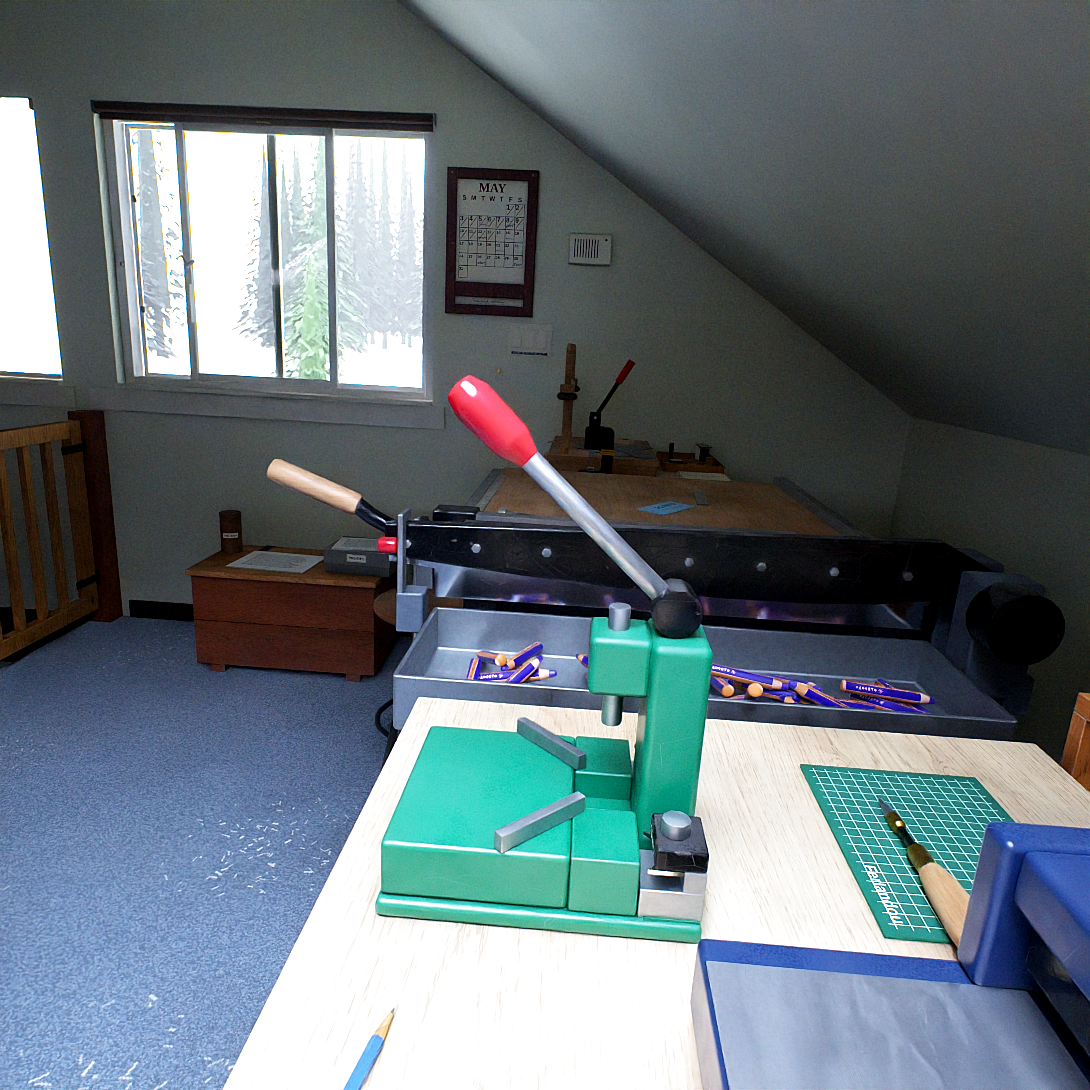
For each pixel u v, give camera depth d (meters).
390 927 0.459
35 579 2.711
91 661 2.735
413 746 0.663
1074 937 0.307
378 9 2.555
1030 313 1.323
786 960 0.380
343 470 2.963
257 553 2.814
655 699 0.472
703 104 1.504
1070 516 1.834
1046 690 1.883
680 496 1.552
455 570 1.005
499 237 2.705
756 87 1.279
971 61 0.854
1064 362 1.408
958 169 1.071
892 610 0.988
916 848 0.531
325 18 2.572
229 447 2.969
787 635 1.003
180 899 1.622
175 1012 1.355
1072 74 0.767
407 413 2.877
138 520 3.068
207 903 1.615
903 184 1.224
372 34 2.575
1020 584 0.877
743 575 0.957
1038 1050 0.335
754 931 0.471
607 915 0.461
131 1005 1.364
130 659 2.768
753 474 2.867
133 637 2.963
